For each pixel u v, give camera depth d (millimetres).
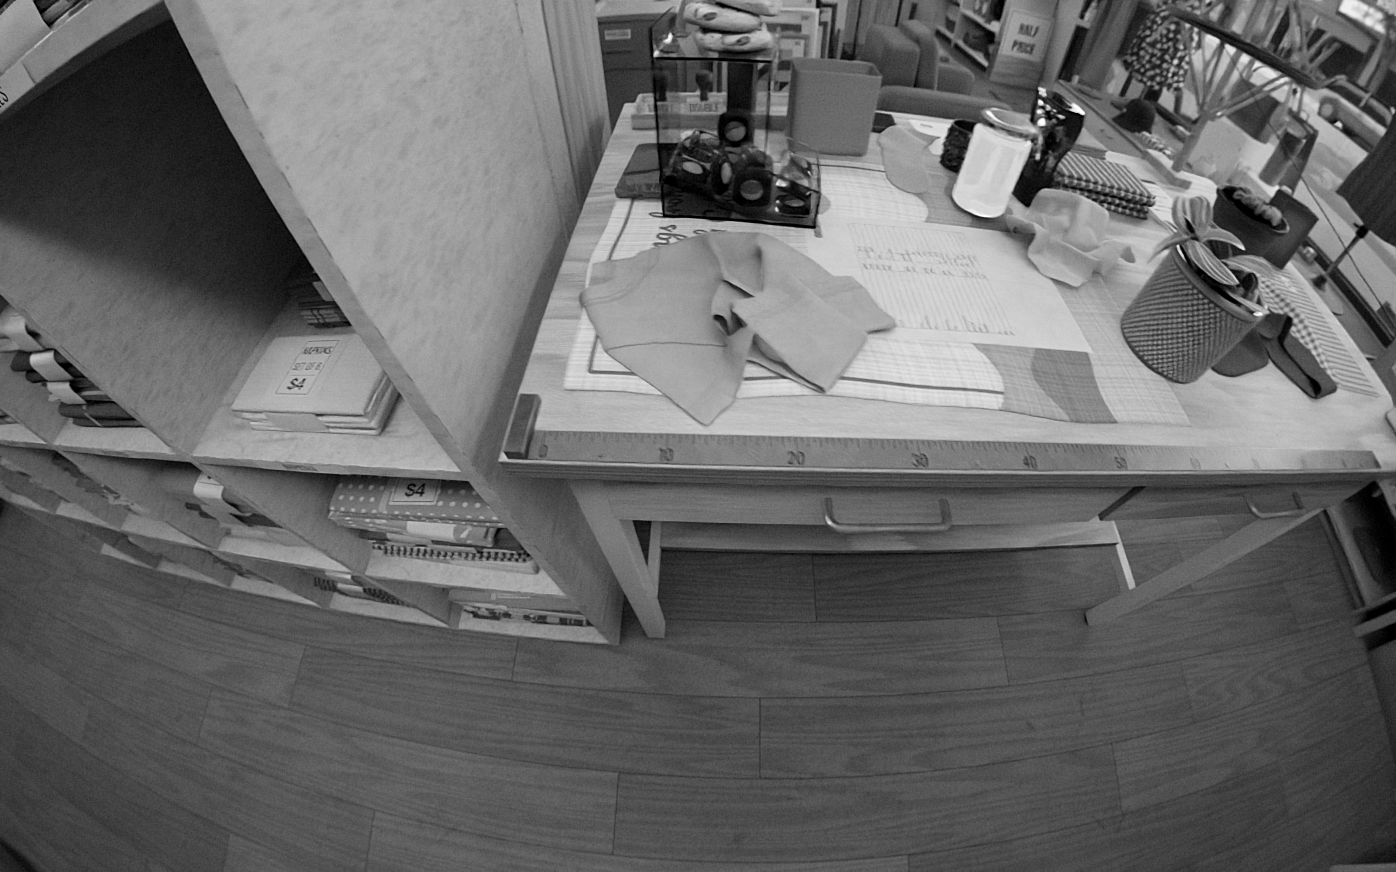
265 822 844
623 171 639
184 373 425
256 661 1073
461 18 313
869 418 399
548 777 969
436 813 909
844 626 1155
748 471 378
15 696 870
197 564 1016
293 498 607
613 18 1430
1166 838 779
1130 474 364
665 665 1114
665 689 1082
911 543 1054
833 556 1257
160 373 393
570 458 380
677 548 1070
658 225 557
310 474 643
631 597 840
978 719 1009
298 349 458
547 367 436
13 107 129
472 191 377
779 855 874
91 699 932
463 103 341
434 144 312
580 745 1010
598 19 1432
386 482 631
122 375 346
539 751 1000
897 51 1575
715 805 938
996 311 472
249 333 518
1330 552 1130
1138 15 2226
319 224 215
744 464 375
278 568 946
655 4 1507
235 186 461
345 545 720
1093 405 403
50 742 822
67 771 789
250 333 520
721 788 958
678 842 895
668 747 1010
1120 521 1272
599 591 902
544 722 1037
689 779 970
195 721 958
